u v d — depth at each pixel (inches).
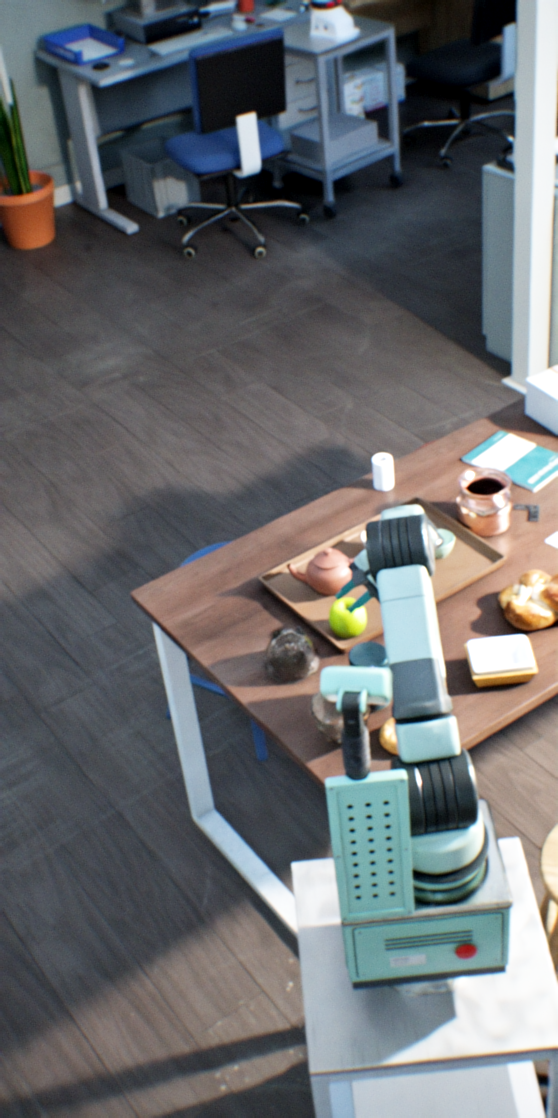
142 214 248.31
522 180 169.25
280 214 242.36
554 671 101.05
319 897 90.36
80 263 234.03
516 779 130.87
